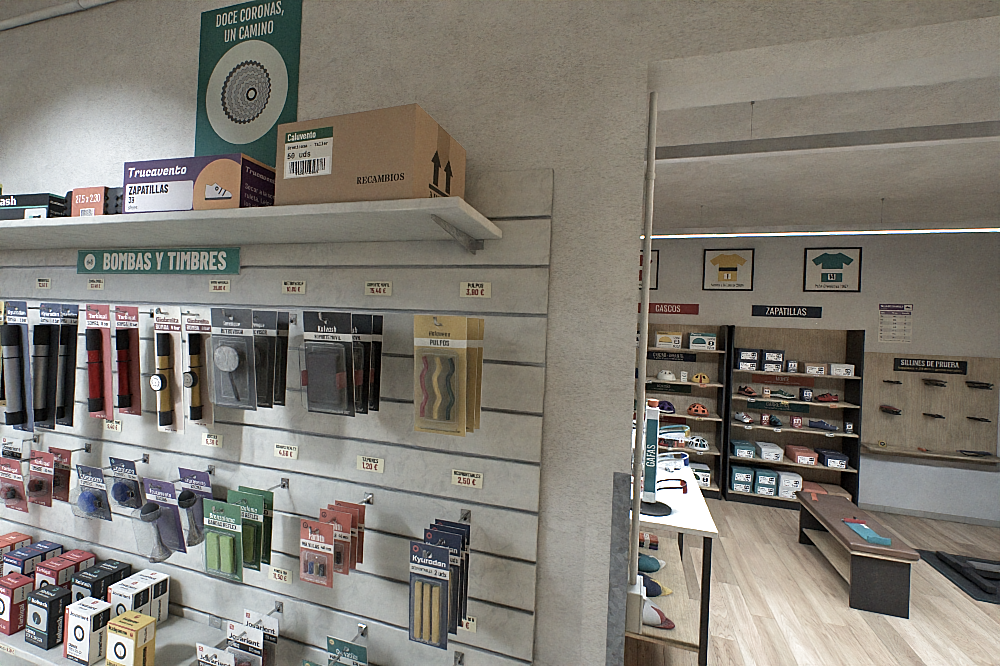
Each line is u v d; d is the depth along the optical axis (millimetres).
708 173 3306
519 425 915
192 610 1175
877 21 759
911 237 4803
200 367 1115
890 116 2381
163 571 1205
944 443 4668
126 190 951
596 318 890
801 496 3897
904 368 4779
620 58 886
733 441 5138
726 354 4979
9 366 1125
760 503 4868
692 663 2442
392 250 1012
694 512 2453
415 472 984
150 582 1133
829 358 4995
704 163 3123
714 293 5373
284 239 1047
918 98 2199
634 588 934
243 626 993
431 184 794
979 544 4119
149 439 1230
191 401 1103
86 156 1358
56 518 1340
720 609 2945
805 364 4766
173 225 943
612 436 877
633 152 875
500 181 938
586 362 895
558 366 911
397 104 1036
